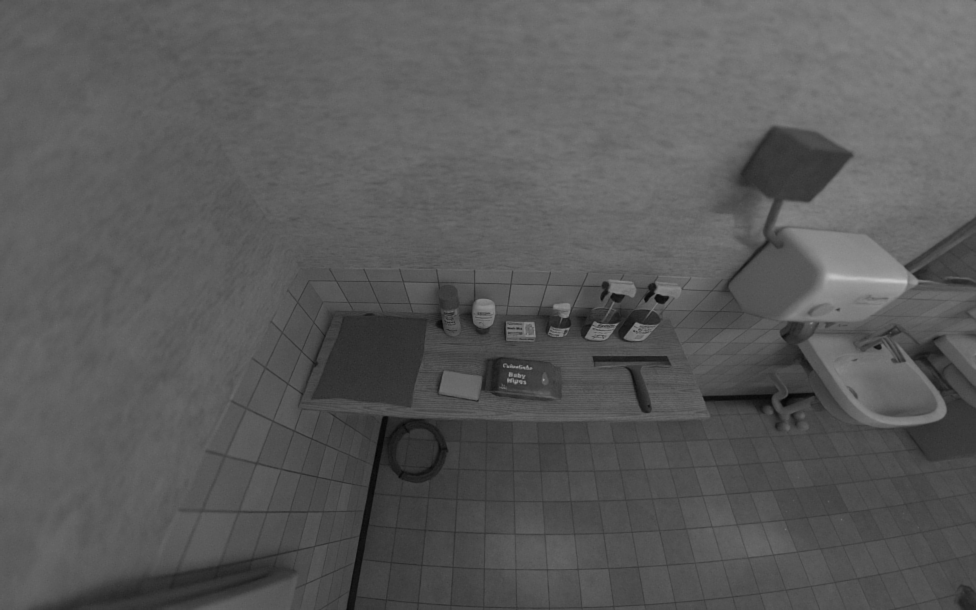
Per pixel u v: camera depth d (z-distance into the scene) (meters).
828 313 0.575
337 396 0.772
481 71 0.415
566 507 1.338
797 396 1.604
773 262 0.626
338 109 0.462
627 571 1.159
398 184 0.584
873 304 0.540
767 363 1.213
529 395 0.737
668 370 0.818
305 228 0.682
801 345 0.987
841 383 0.847
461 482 1.418
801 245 0.560
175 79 0.399
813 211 0.568
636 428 1.570
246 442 0.591
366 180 0.576
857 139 0.434
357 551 1.155
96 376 0.322
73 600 0.267
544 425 1.598
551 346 0.876
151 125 0.374
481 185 0.582
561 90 0.431
